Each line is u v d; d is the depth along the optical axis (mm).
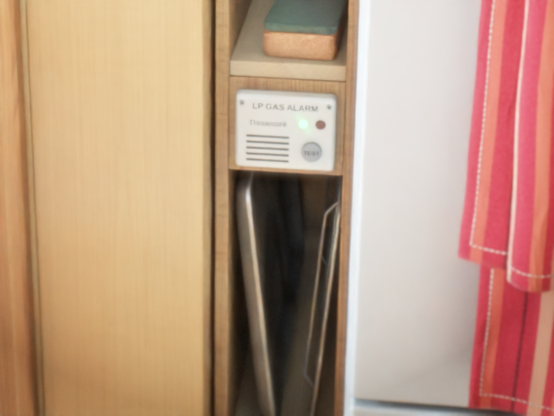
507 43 793
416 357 939
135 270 1095
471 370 890
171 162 1059
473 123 822
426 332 932
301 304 1448
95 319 1114
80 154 1068
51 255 1100
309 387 1293
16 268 1085
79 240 1092
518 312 869
